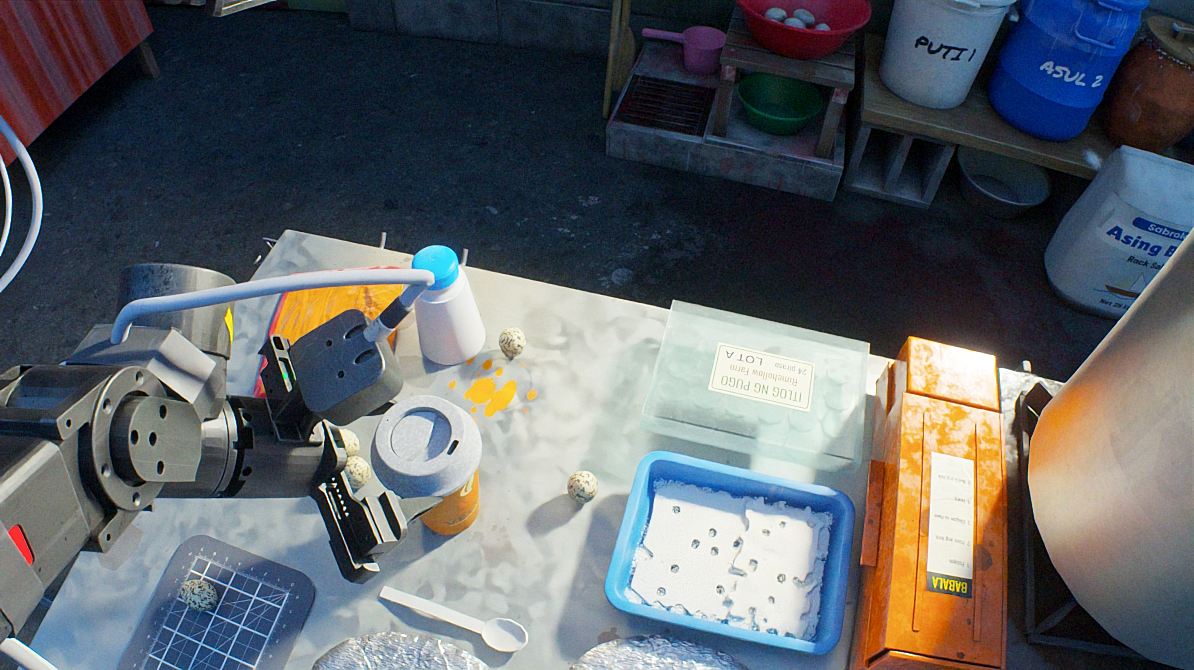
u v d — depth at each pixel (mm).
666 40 2249
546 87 2271
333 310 692
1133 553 361
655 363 667
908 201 1972
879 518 525
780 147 1945
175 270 322
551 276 1786
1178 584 338
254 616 509
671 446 616
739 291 1772
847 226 1923
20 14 1677
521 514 575
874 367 669
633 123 1991
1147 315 364
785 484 563
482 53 2395
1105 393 390
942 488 501
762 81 2030
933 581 458
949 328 1720
